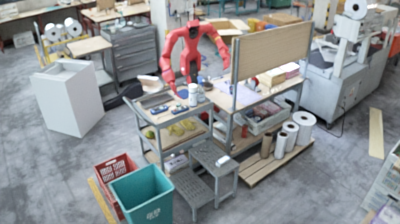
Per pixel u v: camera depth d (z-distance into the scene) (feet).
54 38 15.608
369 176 8.690
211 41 19.979
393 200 6.599
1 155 9.575
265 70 8.003
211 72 15.527
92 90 10.847
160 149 7.317
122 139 10.572
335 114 10.667
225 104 8.096
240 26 19.705
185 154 9.040
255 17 26.273
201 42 19.796
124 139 10.573
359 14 8.480
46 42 17.290
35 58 18.264
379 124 11.216
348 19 8.542
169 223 6.915
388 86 14.425
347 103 11.093
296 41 8.337
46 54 16.929
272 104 10.810
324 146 10.129
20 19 21.129
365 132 10.801
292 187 8.490
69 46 12.293
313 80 10.775
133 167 8.368
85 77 10.262
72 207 7.755
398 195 6.456
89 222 7.345
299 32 8.222
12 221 7.140
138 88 12.873
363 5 8.233
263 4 31.968
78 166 9.263
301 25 8.123
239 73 7.343
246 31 22.183
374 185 7.044
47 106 10.255
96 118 11.434
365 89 12.048
